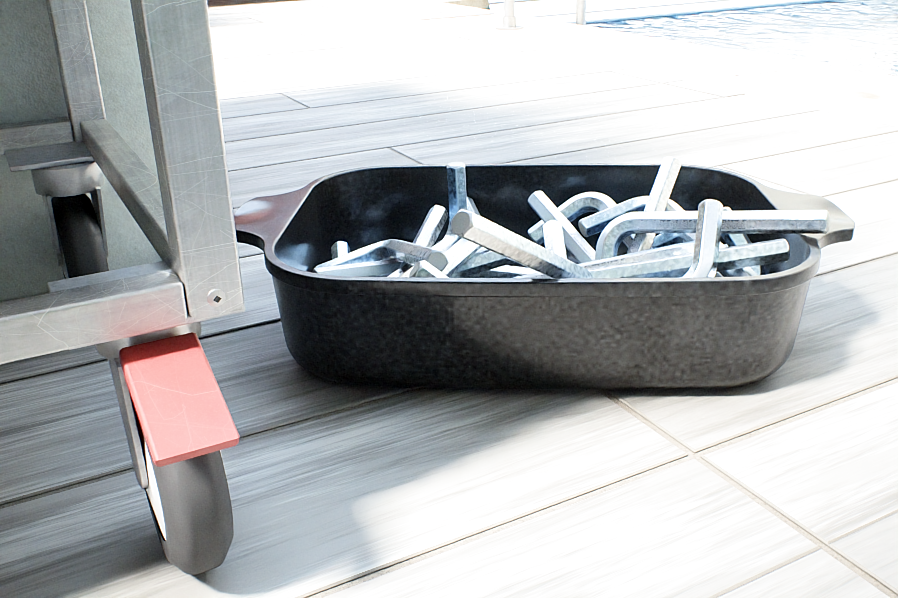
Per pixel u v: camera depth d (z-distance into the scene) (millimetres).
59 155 644
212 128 360
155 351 386
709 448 520
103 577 427
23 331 352
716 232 570
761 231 599
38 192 636
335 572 427
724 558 430
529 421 548
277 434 540
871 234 839
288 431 543
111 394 589
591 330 542
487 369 559
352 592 414
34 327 354
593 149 1149
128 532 457
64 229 651
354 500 478
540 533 450
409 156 1136
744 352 549
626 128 1253
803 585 412
